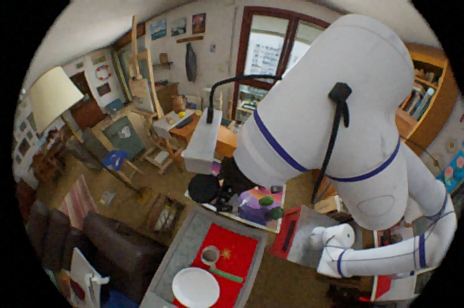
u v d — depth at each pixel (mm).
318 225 663
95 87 1462
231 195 170
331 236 441
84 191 721
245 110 1513
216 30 1056
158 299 183
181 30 1078
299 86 61
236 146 121
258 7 687
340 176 75
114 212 790
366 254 176
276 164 91
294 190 1446
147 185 1173
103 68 1407
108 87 1930
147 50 524
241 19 873
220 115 132
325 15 489
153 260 423
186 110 981
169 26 1021
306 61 55
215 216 611
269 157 91
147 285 282
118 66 1701
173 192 1198
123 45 1250
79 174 826
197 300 246
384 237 291
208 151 90
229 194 172
